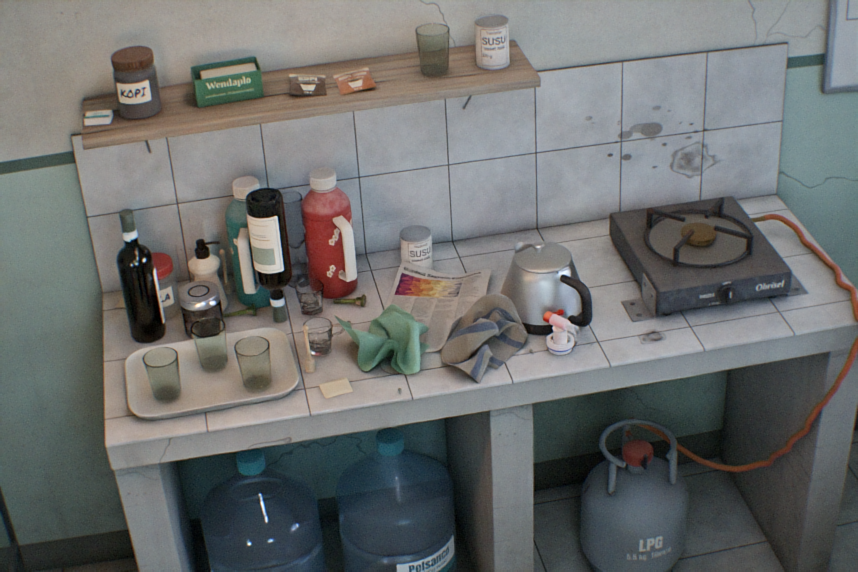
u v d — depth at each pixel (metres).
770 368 3.284
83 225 3.008
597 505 3.269
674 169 3.217
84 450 3.331
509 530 3.012
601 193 3.214
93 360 3.199
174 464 3.271
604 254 3.122
